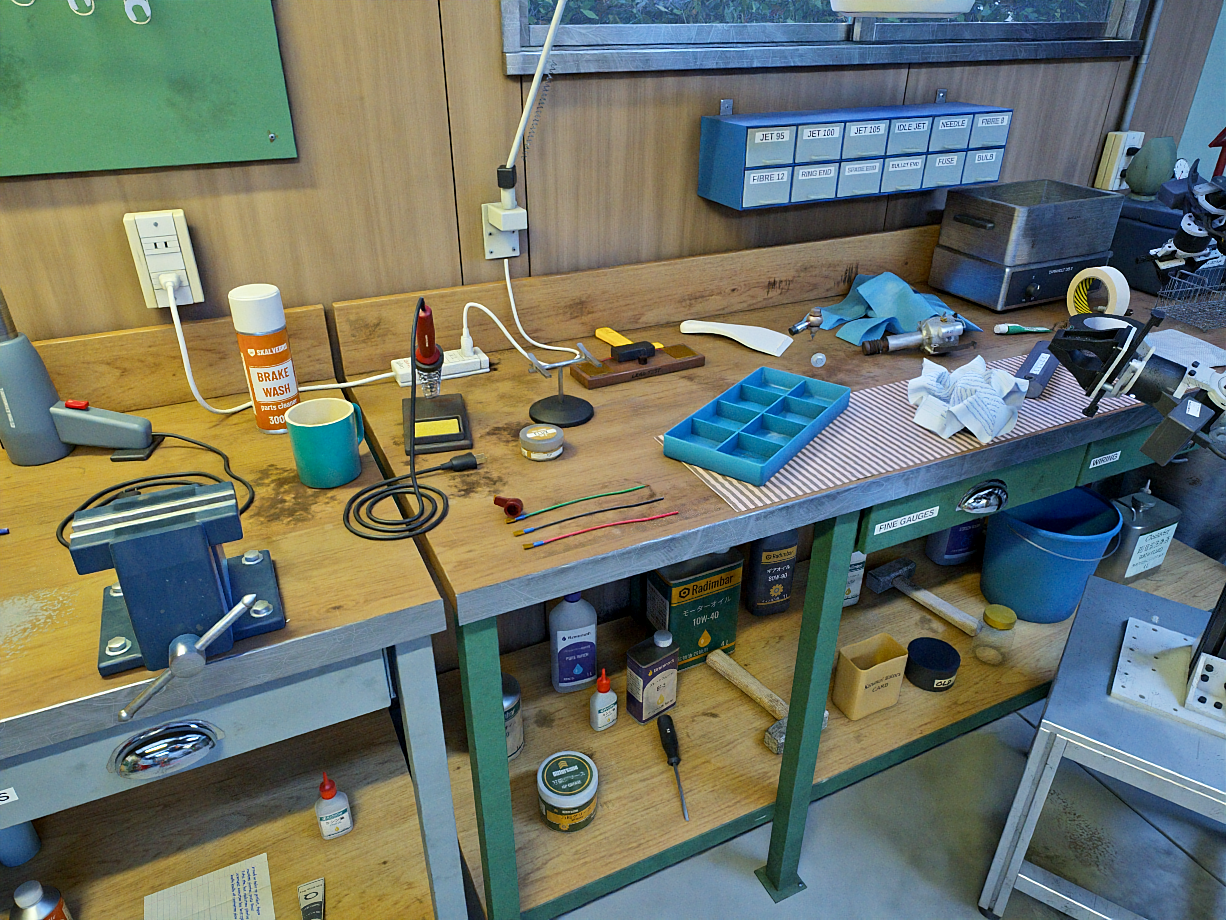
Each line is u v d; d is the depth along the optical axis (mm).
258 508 1008
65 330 1179
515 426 1206
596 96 1364
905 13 1106
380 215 1298
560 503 1023
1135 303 1716
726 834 1425
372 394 1303
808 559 2120
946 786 1726
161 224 1133
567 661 1636
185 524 707
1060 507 1952
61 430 1100
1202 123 2052
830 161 1449
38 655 783
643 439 1174
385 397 1293
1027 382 1213
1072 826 1644
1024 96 1763
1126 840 1617
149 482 1052
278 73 1143
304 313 1292
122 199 1140
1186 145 2061
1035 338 1534
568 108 1352
